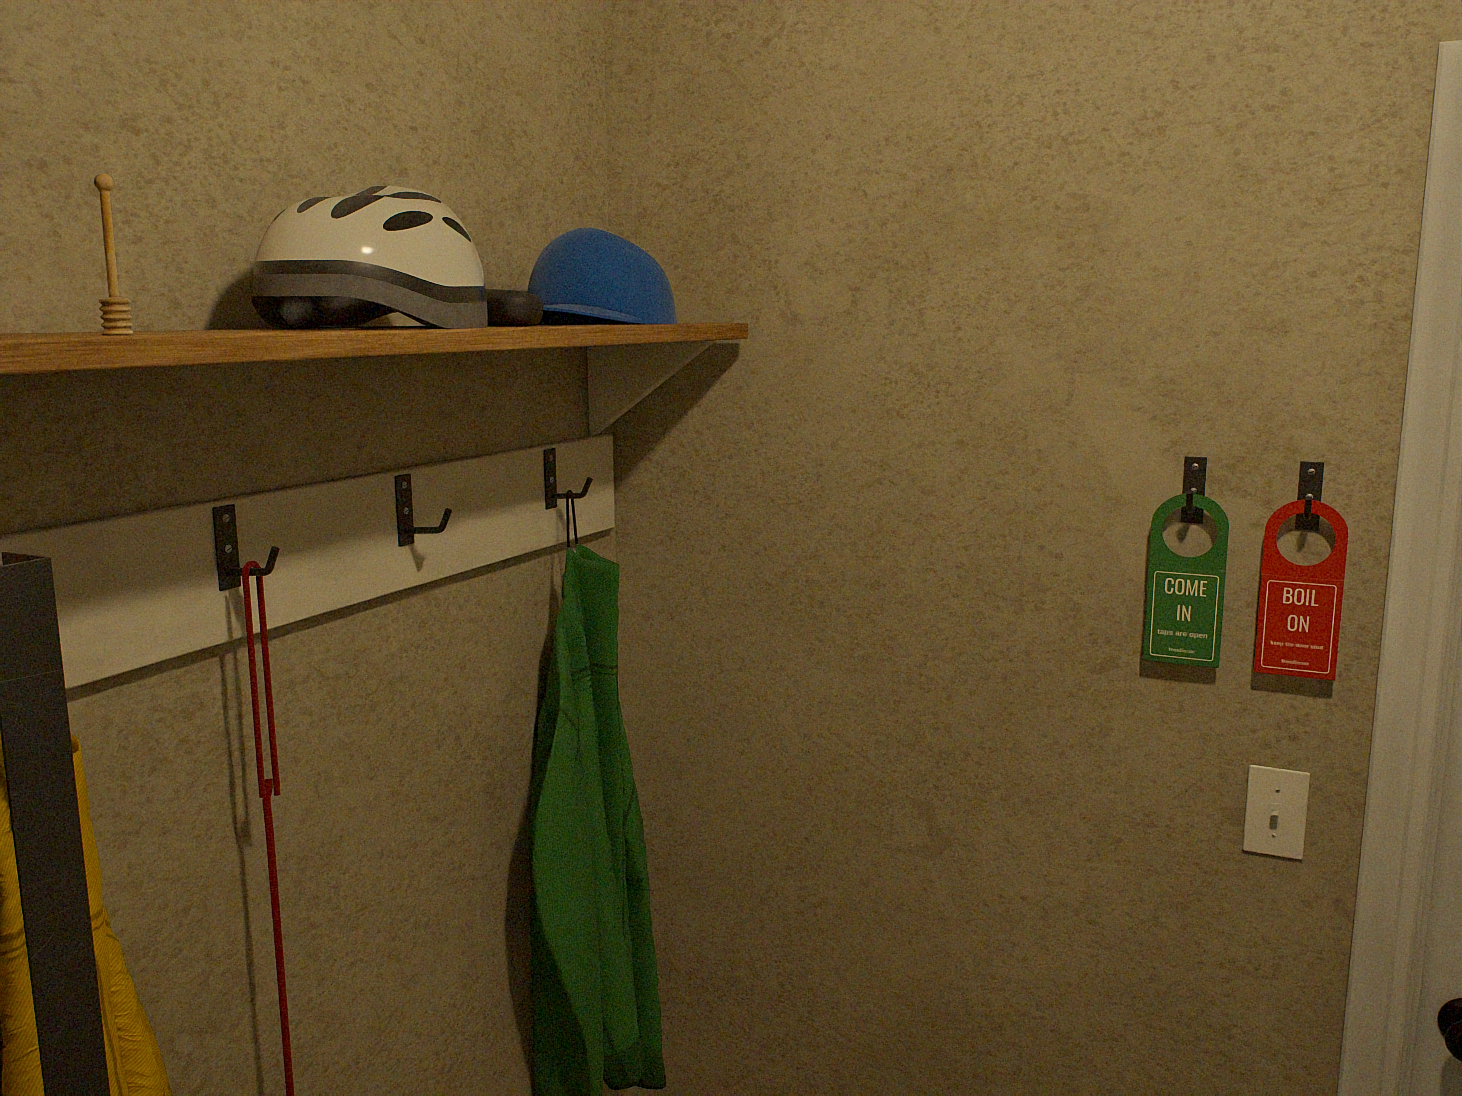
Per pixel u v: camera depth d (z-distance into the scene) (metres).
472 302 1.213
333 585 1.361
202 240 1.192
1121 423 1.574
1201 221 1.494
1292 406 1.487
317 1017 1.417
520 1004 1.790
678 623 1.905
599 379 1.807
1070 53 1.524
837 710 1.815
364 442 1.412
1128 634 1.616
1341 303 1.446
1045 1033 1.763
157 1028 1.218
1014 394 1.625
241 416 1.251
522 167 1.638
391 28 1.399
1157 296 1.530
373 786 1.472
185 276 1.178
